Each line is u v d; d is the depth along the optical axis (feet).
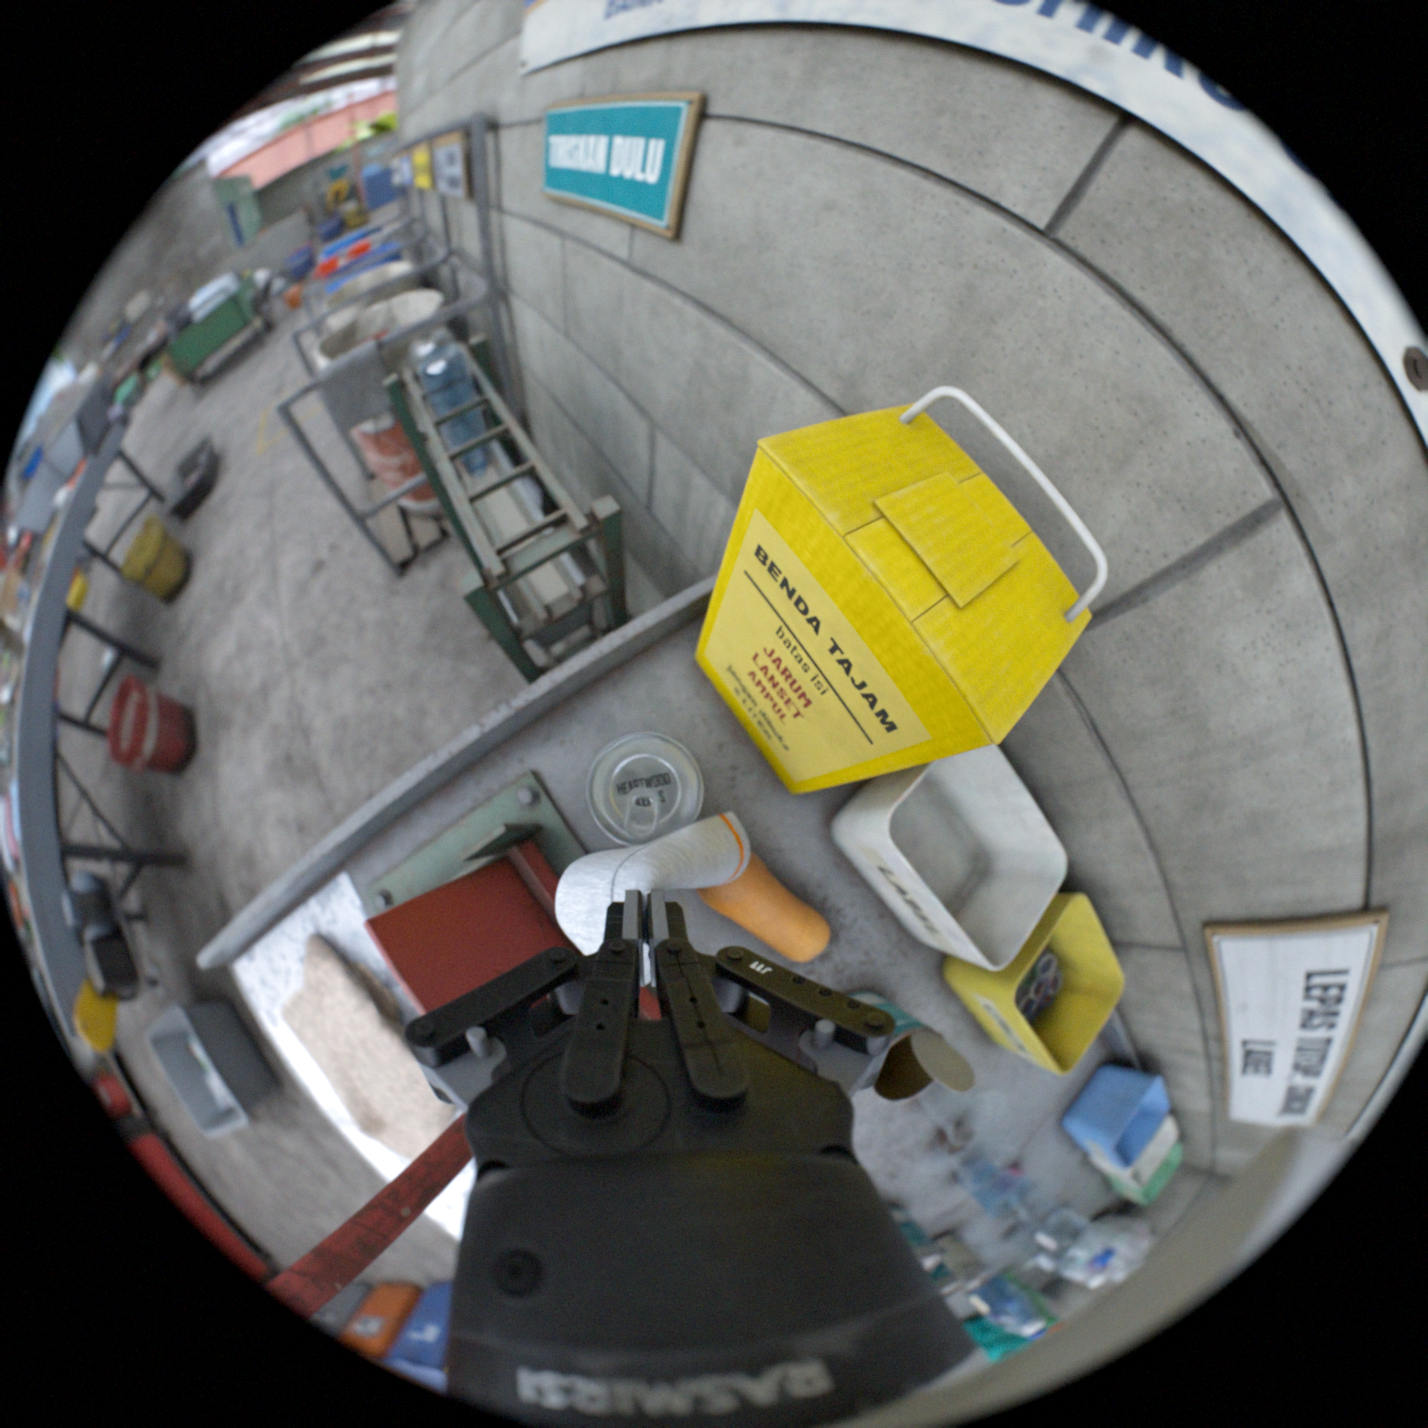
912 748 0.670
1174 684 0.635
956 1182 0.903
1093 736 0.892
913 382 0.789
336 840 0.829
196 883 1.953
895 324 0.714
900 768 0.732
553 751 1.214
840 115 0.343
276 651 3.136
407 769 3.273
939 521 0.584
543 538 1.242
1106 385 0.463
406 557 3.723
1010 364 0.589
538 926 0.872
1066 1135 1.013
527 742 1.204
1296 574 0.299
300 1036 0.629
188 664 2.602
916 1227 0.669
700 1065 0.219
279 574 3.356
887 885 1.133
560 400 2.506
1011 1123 1.035
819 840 1.299
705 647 1.249
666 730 1.307
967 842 1.385
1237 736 0.518
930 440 0.670
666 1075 0.229
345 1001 0.703
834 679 0.761
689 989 0.312
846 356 0.872
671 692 1.346
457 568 3.947
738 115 0.439
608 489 2.750
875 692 0.677
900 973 1.208
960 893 1.321
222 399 3.637
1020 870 1.188
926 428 0.681
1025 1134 1.014
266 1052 1.602
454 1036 0.213
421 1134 0.630
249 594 3.158
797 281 0.797
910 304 0.652
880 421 0.652
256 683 2.960
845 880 1.276
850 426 0.627
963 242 0.462
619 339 1.538
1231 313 0.177
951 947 1.008
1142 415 0.440
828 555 0.596
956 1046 1.144
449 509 2.273
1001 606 0.573
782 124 0.424
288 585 3.364
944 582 0.546
